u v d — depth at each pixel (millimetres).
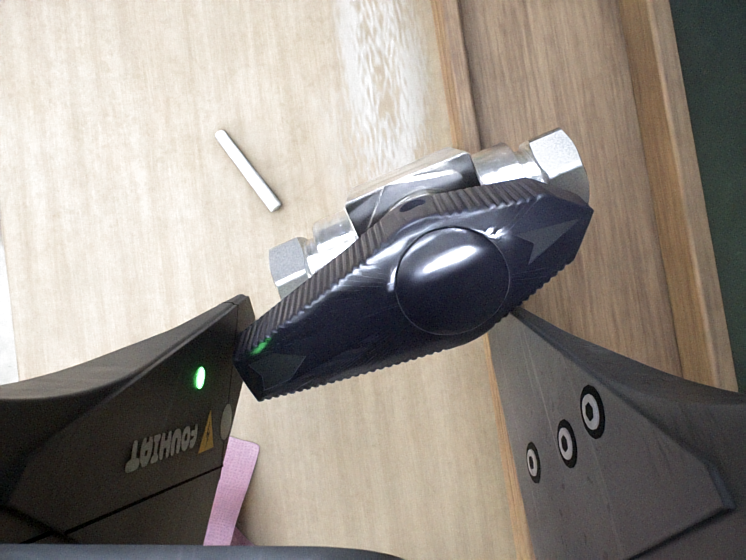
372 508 401
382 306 112
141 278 414
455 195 120
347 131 415
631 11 220
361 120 415
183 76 421
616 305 225
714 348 200
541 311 226
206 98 419
